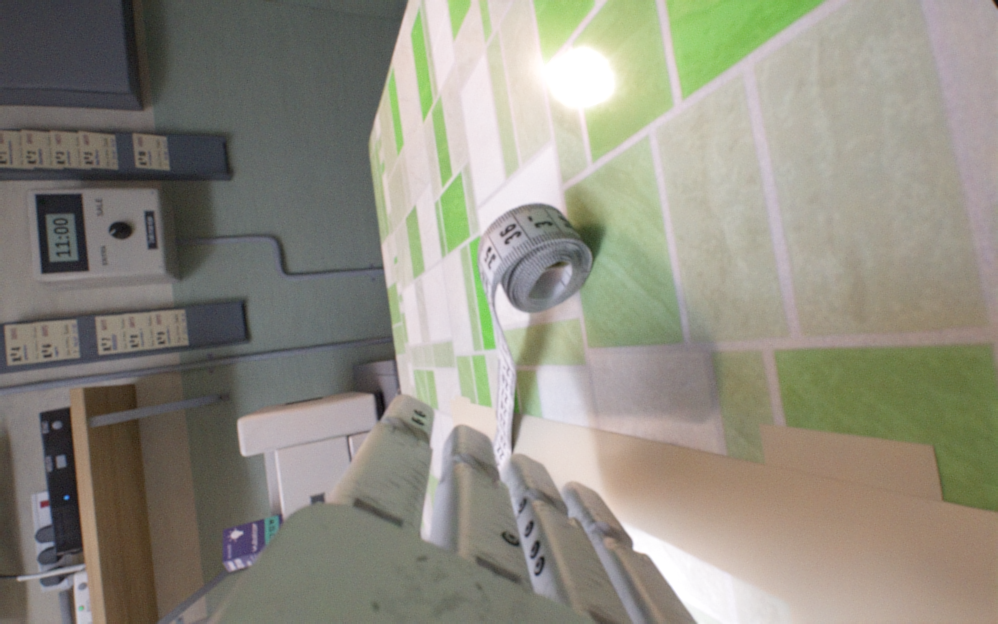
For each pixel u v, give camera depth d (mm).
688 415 112
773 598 96
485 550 70
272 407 842
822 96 76
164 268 982
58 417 778
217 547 1055
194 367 1065
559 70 145
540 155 162
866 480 77
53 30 971
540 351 180
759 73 85
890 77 67
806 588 89
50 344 945
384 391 732
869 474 76
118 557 844
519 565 71
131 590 881
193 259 1103
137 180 1074
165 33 1136
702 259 103
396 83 339
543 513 98
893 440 72
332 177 1255
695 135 100
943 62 61
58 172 991
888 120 68
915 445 70
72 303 1004
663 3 104
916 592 71
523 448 204
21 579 848
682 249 108
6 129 963
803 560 88
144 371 1026
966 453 64
